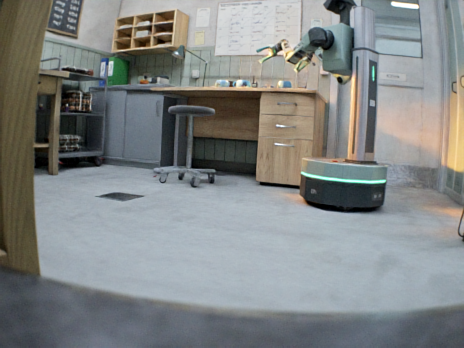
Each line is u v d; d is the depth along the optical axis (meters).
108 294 0.202
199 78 3.577
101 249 1.094
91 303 0.187
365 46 1.895
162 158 3.342
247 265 1.068
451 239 1.374
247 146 3.458
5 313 0.149
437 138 2.913
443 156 2.837
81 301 0.187
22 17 0.346
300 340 0.167
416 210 2.028
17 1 0.337
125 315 0.180
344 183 1.874
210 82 3.540
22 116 0.382
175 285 0.887
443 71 2.806
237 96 3.200
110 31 3.794
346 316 0.192
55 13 2.921
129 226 1.394
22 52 0.362
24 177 0.395
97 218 1.466
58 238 1.142
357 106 1.934
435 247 1.268
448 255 1.159
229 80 3.471
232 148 3.512
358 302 0.822
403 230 1.543
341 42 1.929
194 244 1.238
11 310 0.155
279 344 0.163
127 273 0.930
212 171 2.706
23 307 0.163
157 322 0.177
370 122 1.944
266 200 2.152
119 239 1.218
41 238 1.113
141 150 3.417
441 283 0.905
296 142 2.627
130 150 3.462
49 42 2.953
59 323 0.157
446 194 2.766
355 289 0.903
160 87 3.258
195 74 3.541
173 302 0.202
